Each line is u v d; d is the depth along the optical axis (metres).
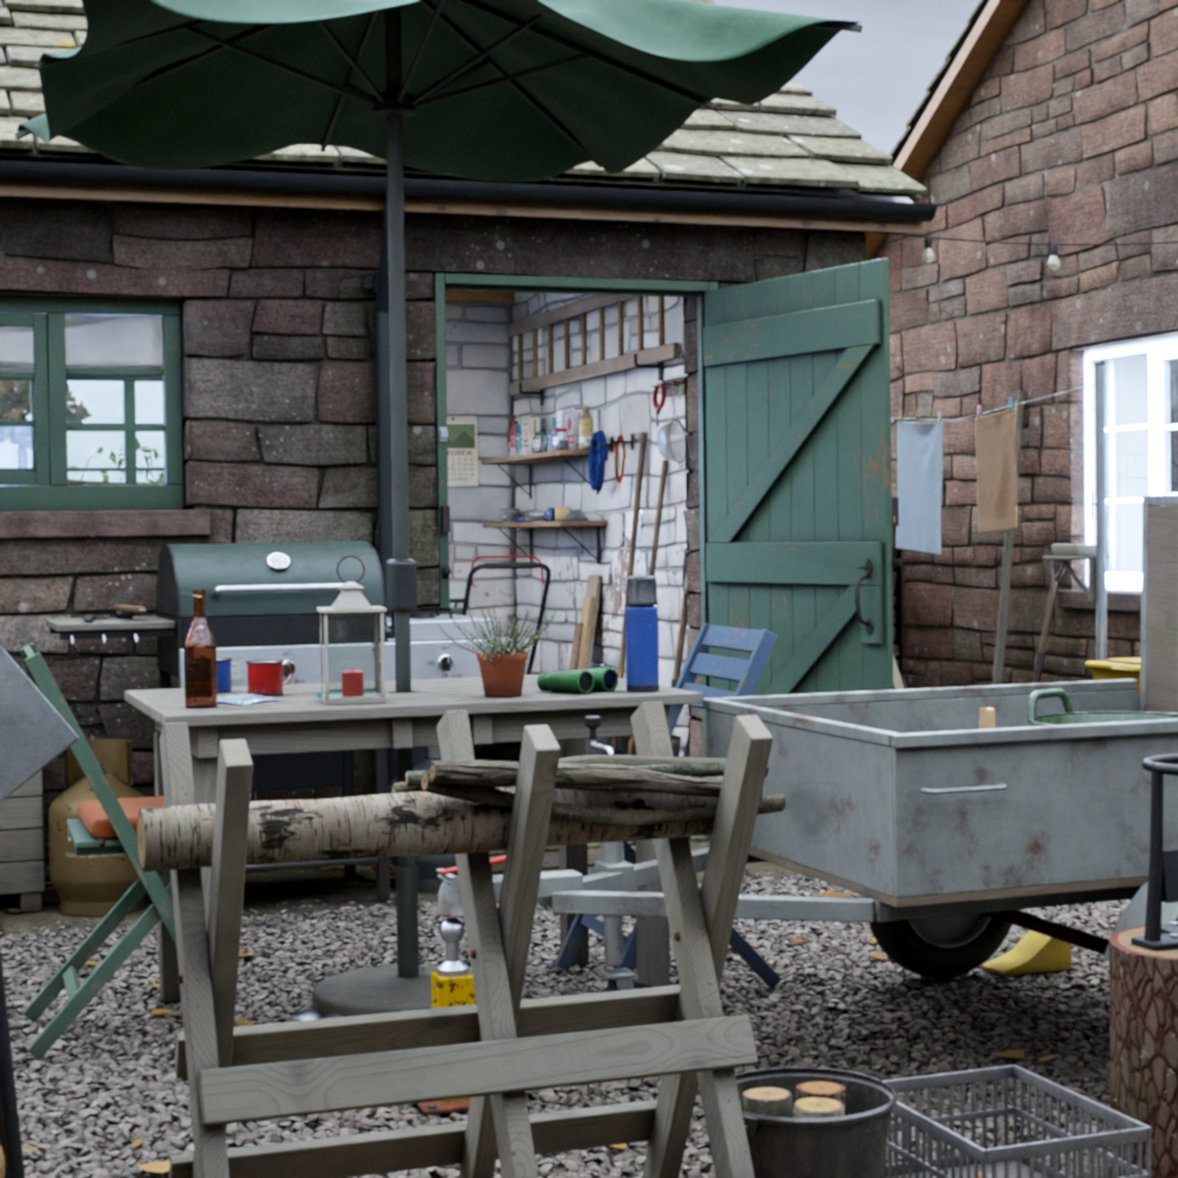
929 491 10.013
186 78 4.954
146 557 6.483
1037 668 9.504
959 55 10.079
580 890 3.937
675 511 8.267
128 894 4.607
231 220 6.562
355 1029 2.853
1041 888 3.805
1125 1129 3.139
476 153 5.370
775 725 4.190
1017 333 9.919
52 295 6.412
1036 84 9.688
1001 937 4.894
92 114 4.791
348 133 5.324
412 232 6.758
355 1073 2.637
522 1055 2.715
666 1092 3.072
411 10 4.793
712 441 7.086
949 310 10.546
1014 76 9.877
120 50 4.492
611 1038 2.763
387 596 4.663
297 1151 2.931
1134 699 4.912
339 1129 3.729
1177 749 3.903
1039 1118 3.384
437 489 6.817
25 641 6.363
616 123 5.084
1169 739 3.896
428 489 6.803
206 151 5.156
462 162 5.396
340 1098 2.616
